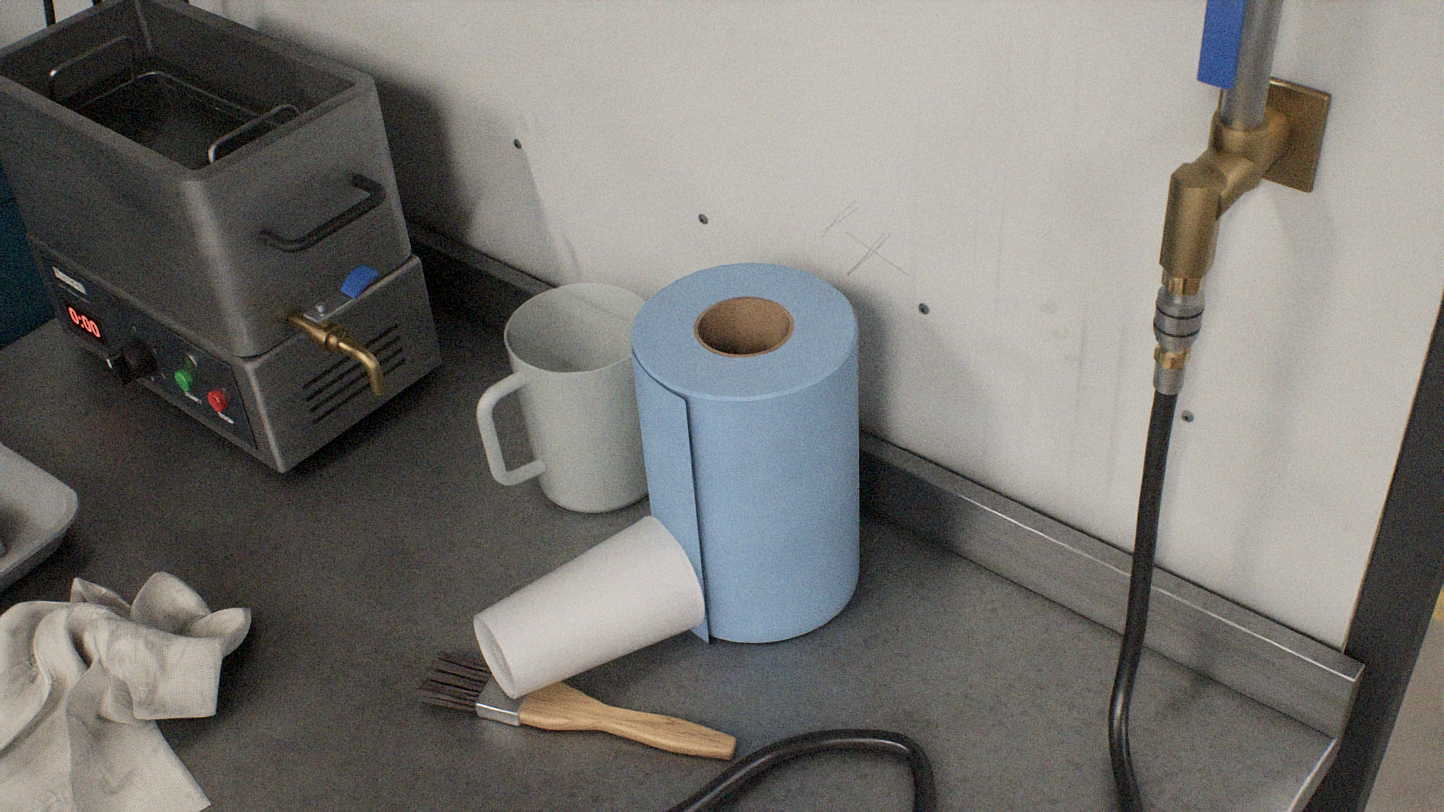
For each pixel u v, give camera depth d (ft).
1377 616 3.258
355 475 4.207
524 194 4.397
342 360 4.165
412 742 3.508
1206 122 2.880
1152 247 3.112
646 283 4.253
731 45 3.562
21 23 5.958
